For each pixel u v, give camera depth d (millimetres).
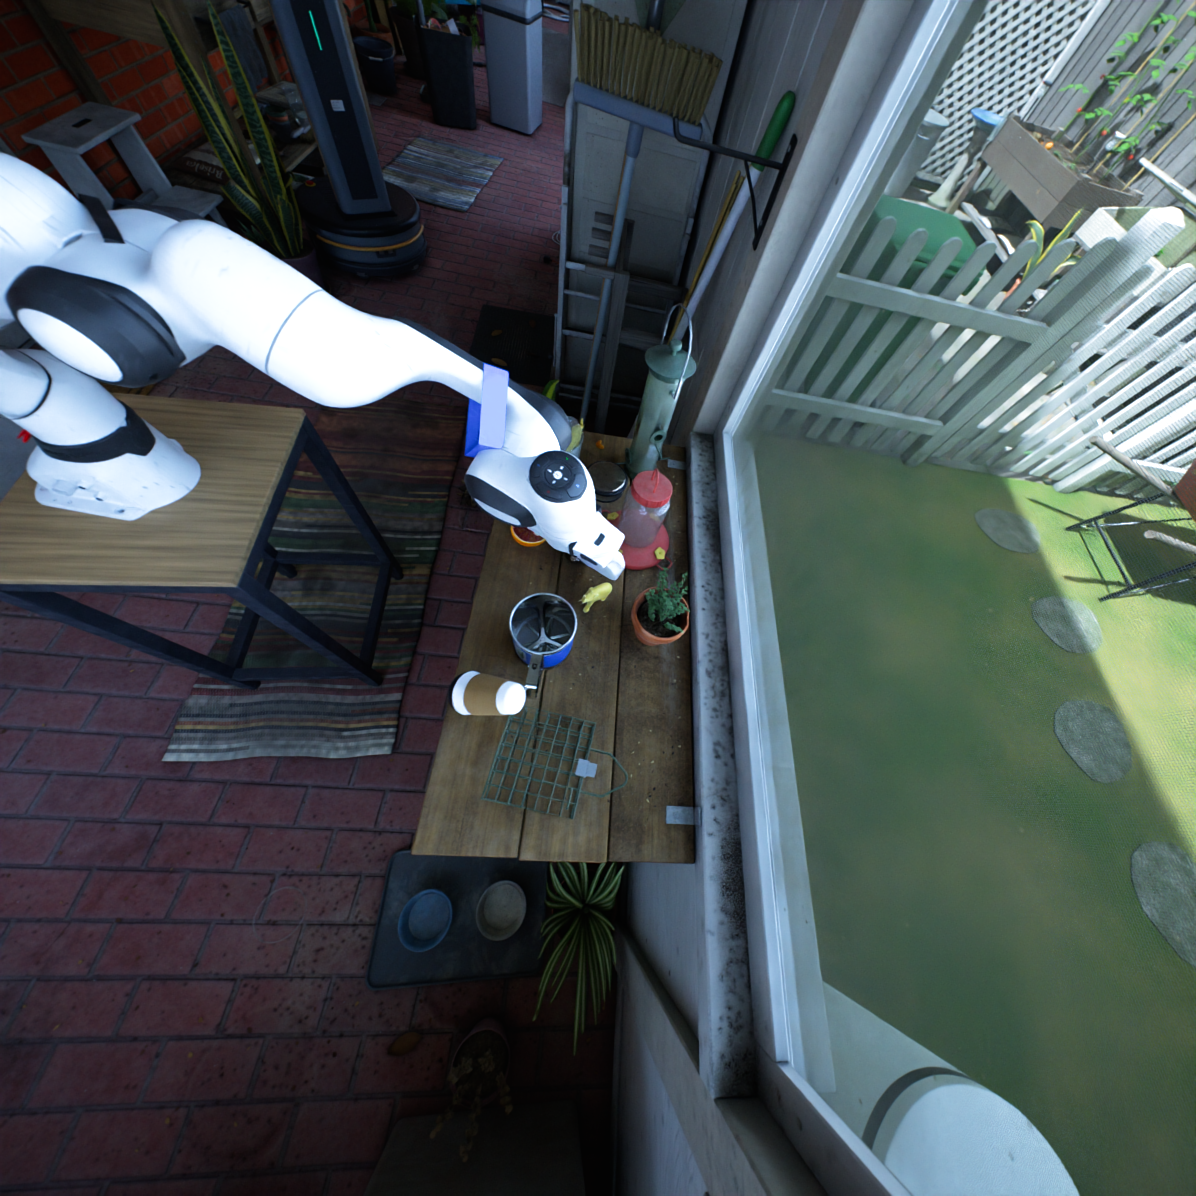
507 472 528
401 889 1155
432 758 1319
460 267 2544
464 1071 885
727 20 1054
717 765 663
